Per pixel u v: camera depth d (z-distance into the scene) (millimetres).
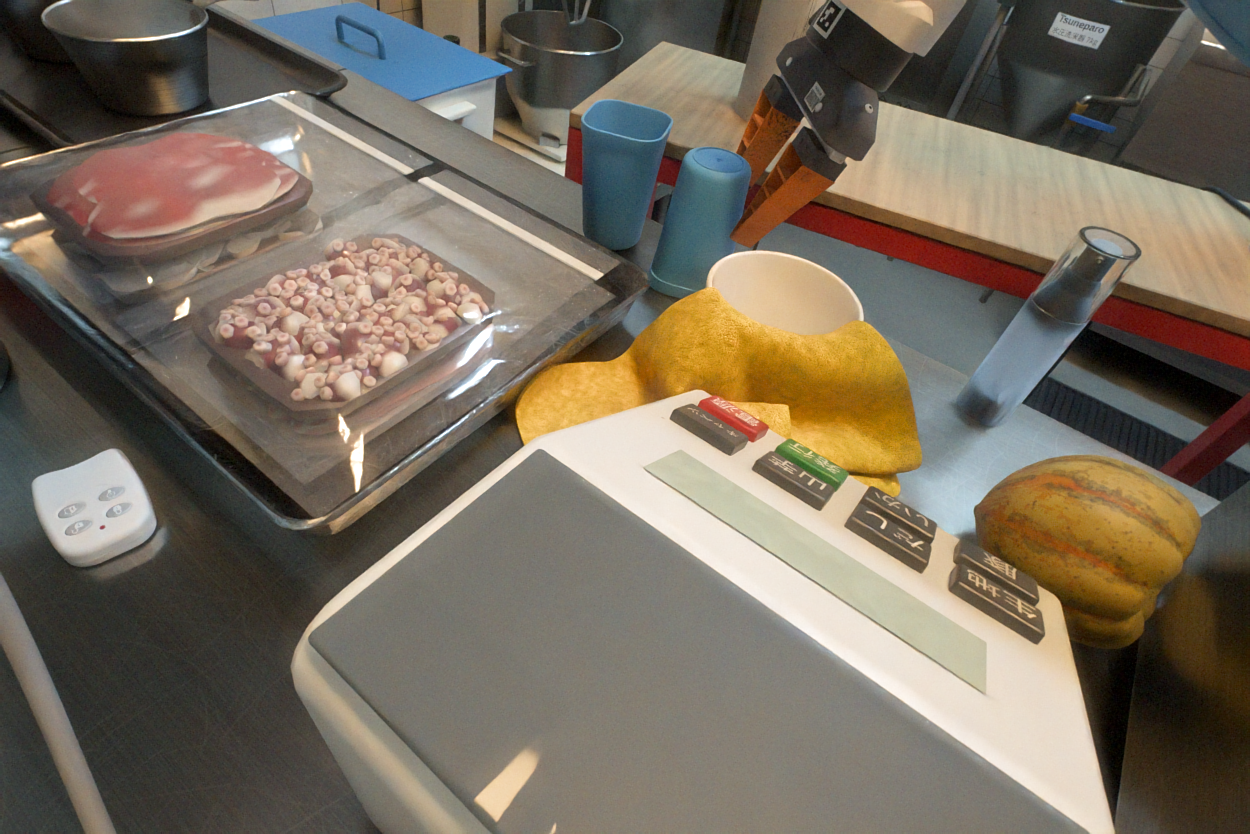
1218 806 221
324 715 154
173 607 295
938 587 215
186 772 252
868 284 2166
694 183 453
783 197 429
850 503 253
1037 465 338
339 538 329
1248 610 263
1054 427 460
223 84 660
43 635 280
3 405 359
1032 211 659
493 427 393
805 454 269
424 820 139
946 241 621
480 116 1064
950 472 416
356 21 1002
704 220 465
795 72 437
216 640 287
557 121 1342
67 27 574
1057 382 1905
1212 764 234
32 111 574
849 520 229
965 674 172
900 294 2149
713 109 739
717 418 266
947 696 160
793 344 357
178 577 305
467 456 376
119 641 282
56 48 628
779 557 190
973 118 2263
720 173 446
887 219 629
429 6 1348
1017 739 156
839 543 216
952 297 2177
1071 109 1693
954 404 463
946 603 207
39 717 174
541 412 403
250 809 246
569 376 423
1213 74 1444
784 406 374
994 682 175
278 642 290
